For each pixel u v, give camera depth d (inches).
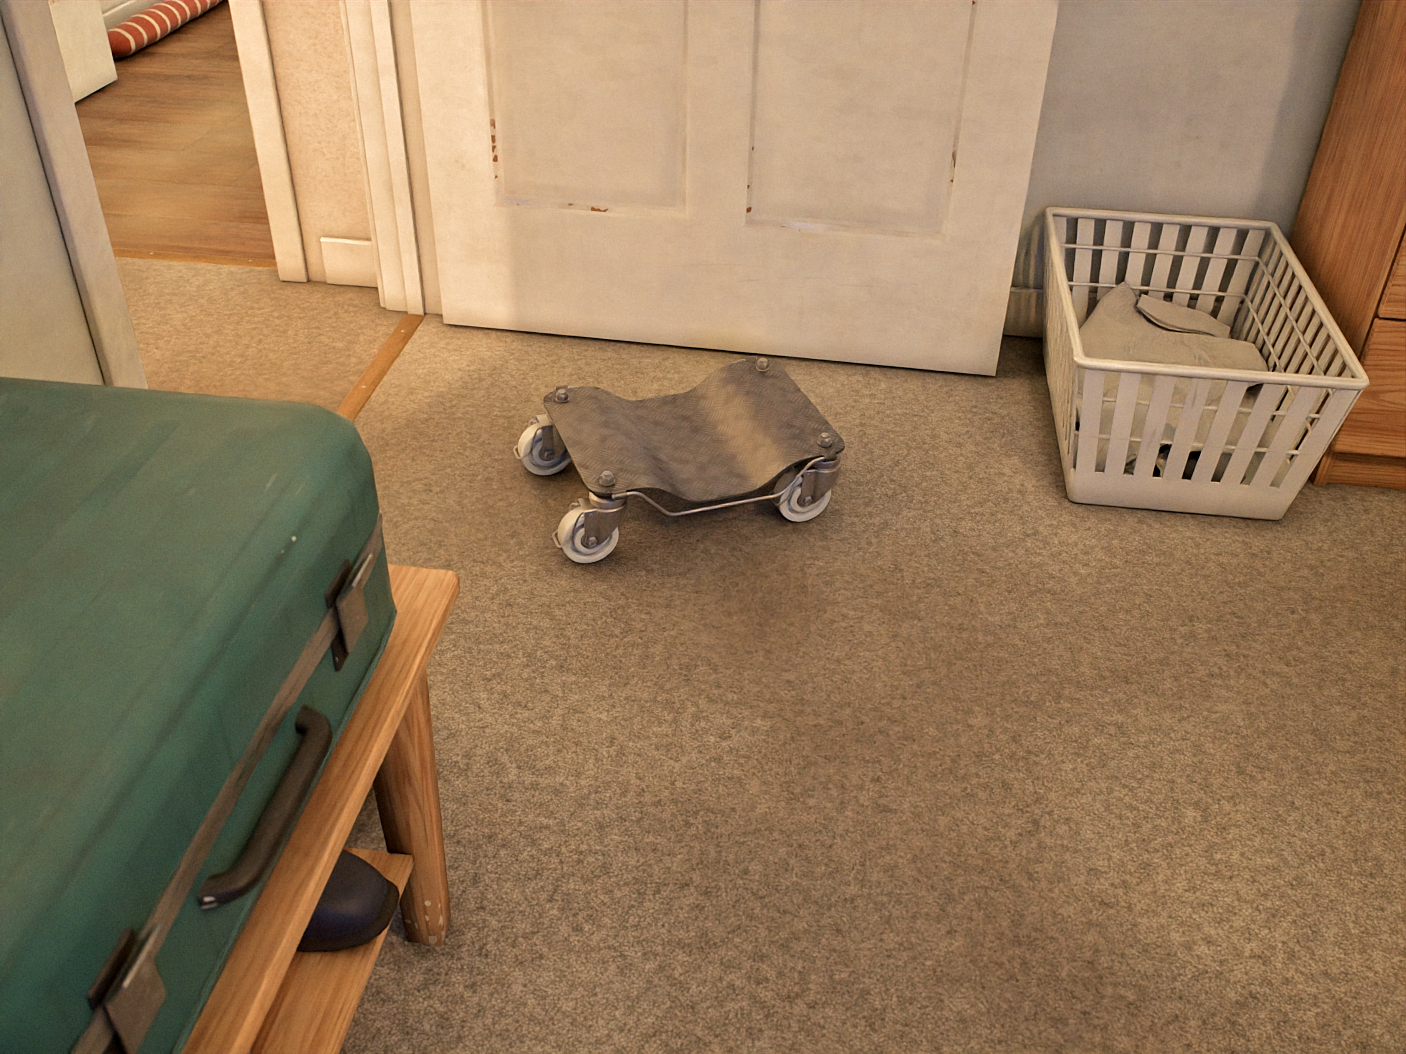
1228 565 71.85
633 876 53.61
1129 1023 48.43
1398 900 53.29
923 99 78.85
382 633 37.69
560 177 85.68
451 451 80.02
